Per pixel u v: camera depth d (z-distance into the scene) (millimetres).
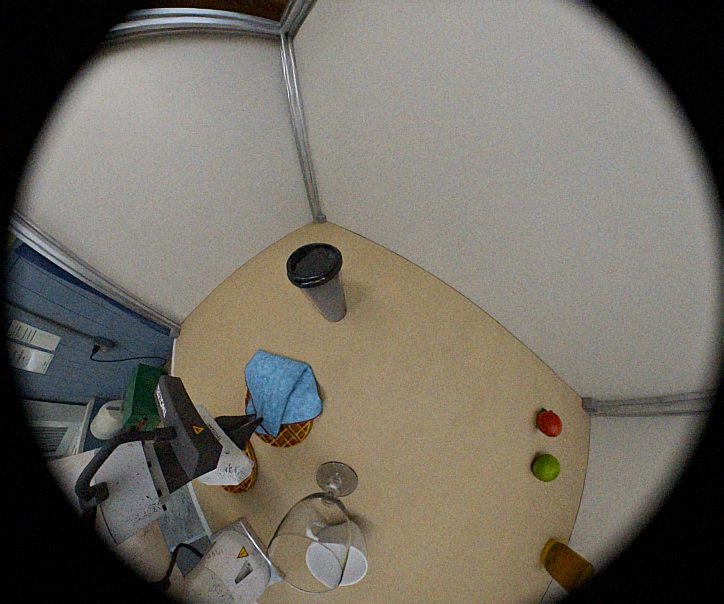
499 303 260
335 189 441
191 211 190
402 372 243
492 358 231
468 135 105
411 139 173
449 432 153
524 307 201
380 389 225
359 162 295
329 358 264
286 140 286
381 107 139
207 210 238
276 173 360
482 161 123
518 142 61
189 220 198
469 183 169
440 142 146
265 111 155
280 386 179
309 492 79
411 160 212
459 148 133
